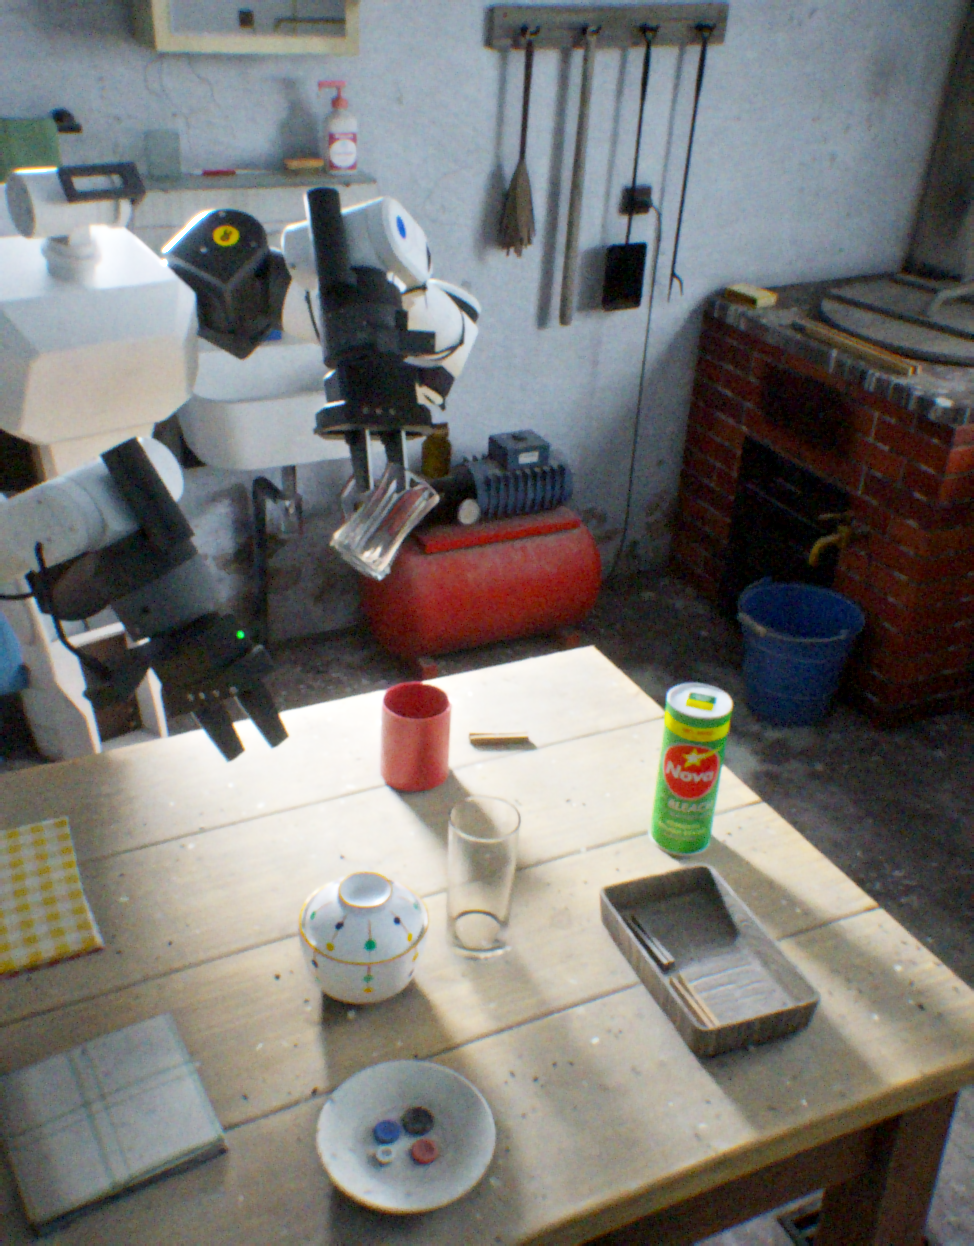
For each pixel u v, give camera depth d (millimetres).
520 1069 1226
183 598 1181
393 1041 1246
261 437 2752
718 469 3677
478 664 3460
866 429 3155
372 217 1378
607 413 3632
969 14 3565
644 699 1770
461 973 1323
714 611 3778
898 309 3373
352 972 1231
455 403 3408
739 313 3475
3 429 1547
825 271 3744
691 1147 1167
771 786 3069
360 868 1449
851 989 1338
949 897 2779
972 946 2660
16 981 1292
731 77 3347
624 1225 1230
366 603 3333
